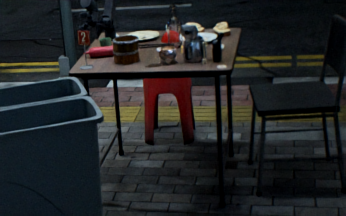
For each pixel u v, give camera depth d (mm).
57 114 3155
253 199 4013
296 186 4095
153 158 4637
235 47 3979
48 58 6885
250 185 4165
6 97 3398
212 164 4463
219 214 3909
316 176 4176
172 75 3745
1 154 2913
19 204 2999
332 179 4127
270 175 4250
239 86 5643
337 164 4281
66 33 5705
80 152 2963
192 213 3956
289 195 4010
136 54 3916
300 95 4013
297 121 4917
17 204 2998
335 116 3844
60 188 2995
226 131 4896
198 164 4489
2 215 3007
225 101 5390
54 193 2998
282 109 3865
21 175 2952
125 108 5486
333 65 4024
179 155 4634
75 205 3032
